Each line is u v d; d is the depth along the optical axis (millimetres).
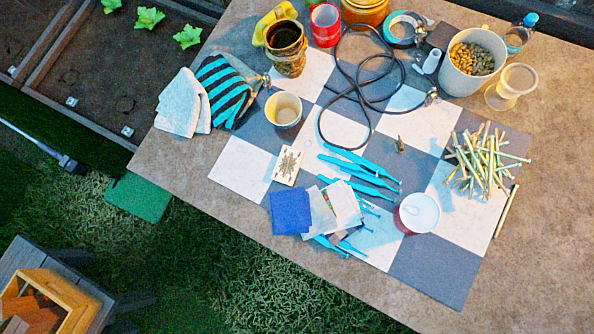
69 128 2087
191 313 1850
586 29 920
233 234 1864
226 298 1790
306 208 870
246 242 1879
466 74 795
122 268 1916
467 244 822
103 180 2110
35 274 1364
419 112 918
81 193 2106
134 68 1797
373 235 853
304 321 1743
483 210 837
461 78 819
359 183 889
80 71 1835
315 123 945
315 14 954
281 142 943
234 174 936
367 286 827
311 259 859
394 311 807
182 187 948
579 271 782
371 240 850
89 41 1875
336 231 844
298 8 1049
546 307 772
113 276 1952
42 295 1375
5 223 2082
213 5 1895
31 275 1342
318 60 993
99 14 1913
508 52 874
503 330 771
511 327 770
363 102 944
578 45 975
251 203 913
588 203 815
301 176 912
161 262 1939
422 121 911
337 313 1763
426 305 802
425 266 821
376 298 818
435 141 893
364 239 853
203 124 956
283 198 898
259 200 910
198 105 929
